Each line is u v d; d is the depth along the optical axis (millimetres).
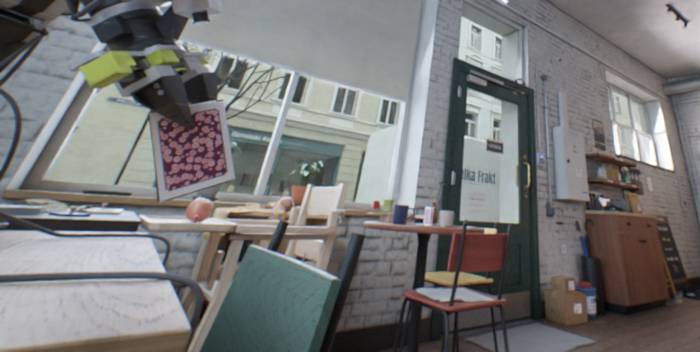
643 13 5322
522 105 4016
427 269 2636
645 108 7054
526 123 3963
